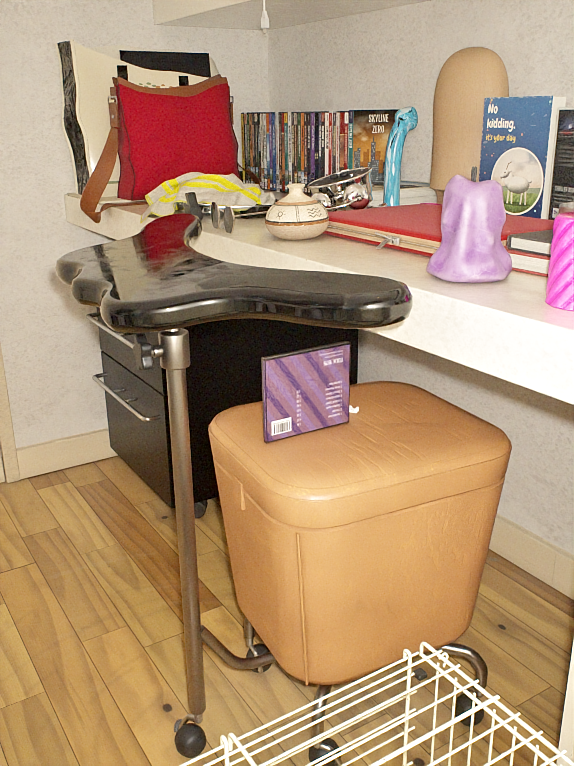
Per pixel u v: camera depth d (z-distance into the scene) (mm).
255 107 2130
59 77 1835
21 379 1993
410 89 1657
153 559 1682
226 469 1101
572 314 733
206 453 1786
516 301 785
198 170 1769
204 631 1107
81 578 1617
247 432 1094
